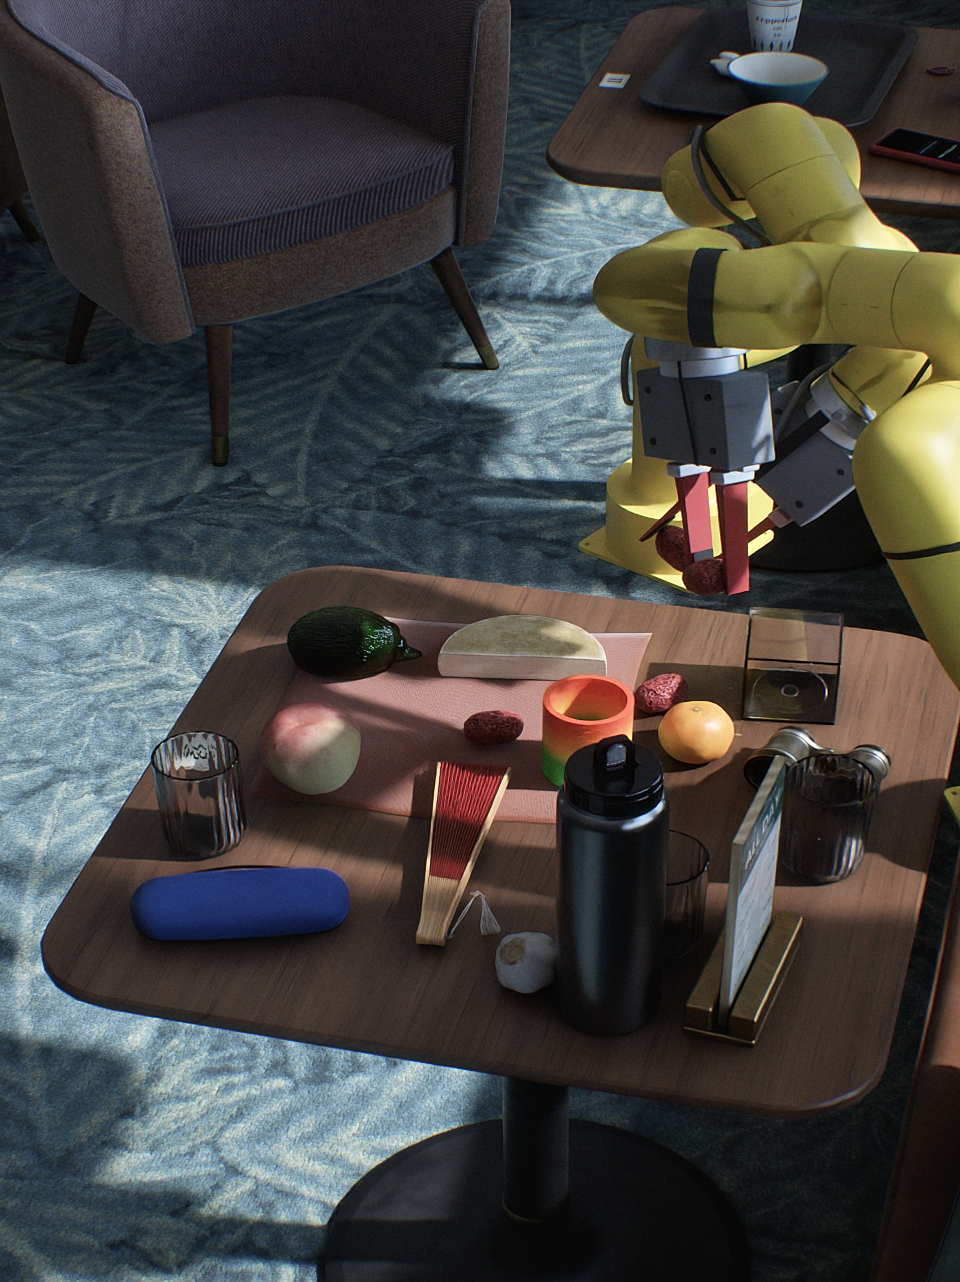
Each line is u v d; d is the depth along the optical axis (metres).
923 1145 1.972
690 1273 2.350
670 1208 2.421
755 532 1.919
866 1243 2.398
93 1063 2.634
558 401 3.821
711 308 1.658
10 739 3.123
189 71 3.796
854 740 1.979
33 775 3.060
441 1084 2.599
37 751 3.101
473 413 3.795
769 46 3.217
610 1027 1.693
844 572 3.404
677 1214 2.414
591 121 3.048
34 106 3.400
